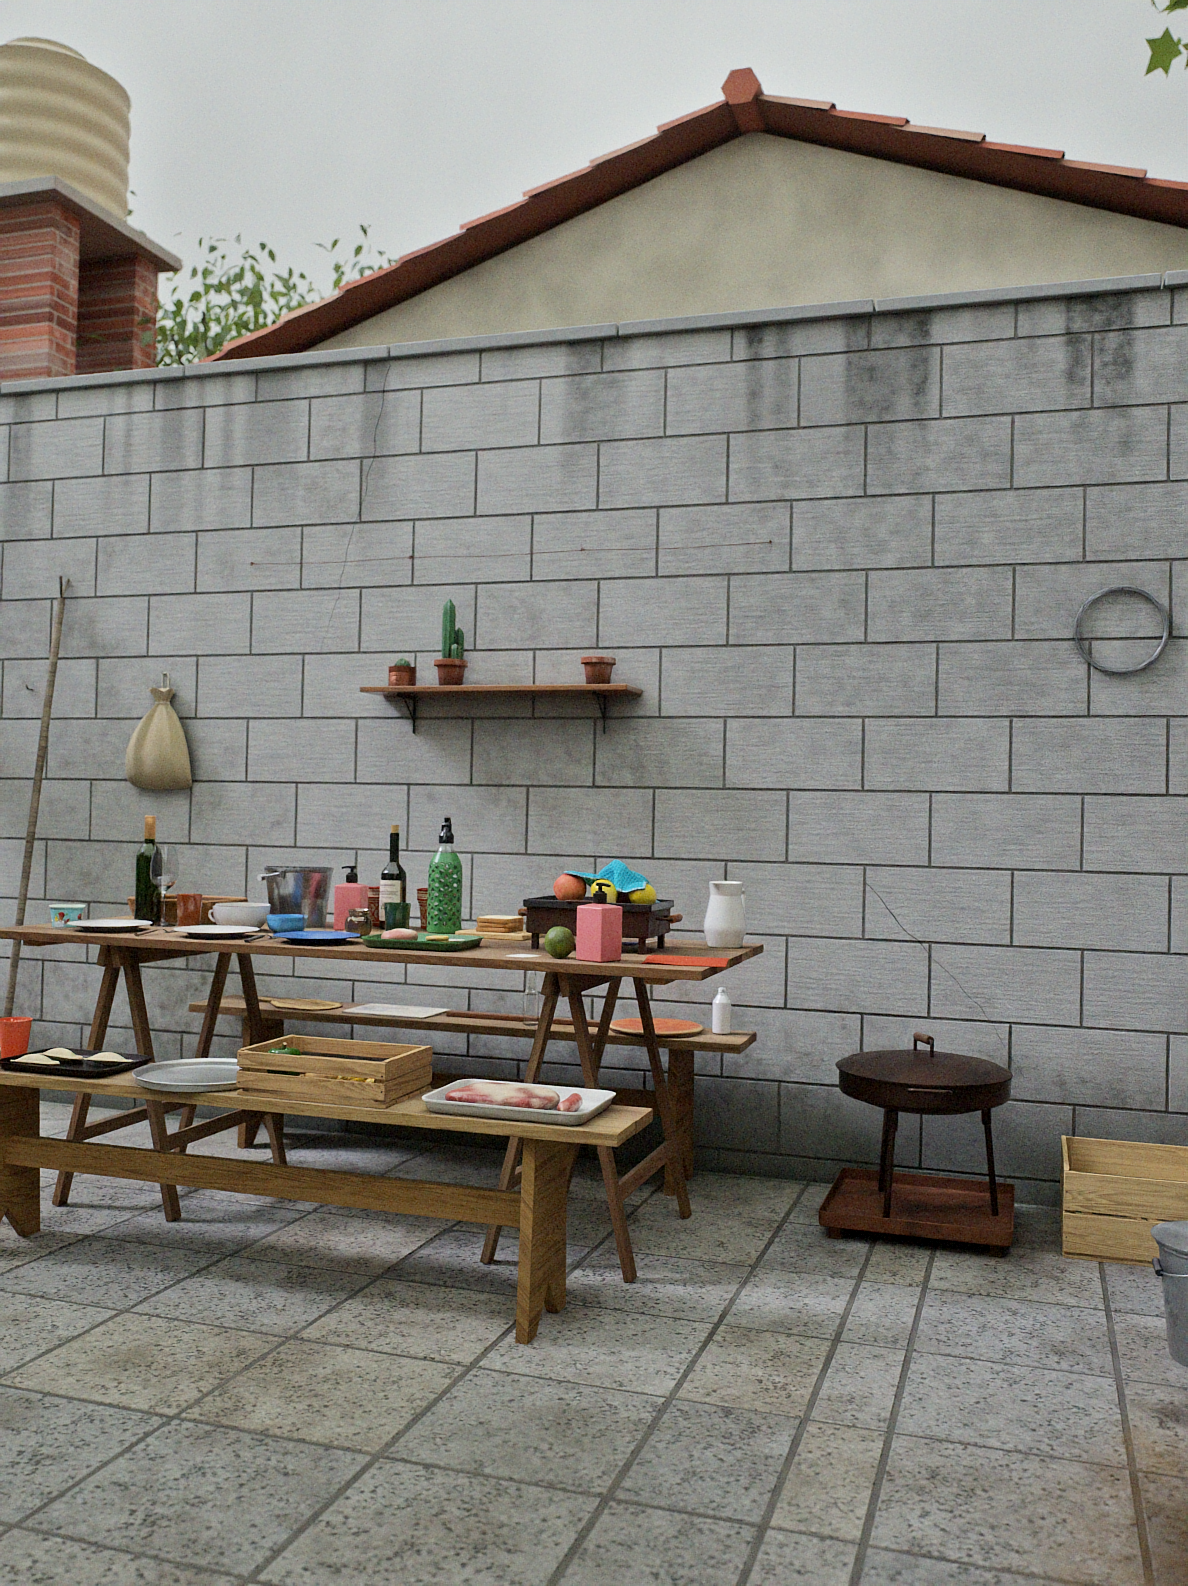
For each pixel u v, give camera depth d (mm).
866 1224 3476
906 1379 2642
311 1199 3051
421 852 4511
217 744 4761
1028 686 3926
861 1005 4050
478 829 4447
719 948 3575
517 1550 1989
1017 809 3927
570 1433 2373
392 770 4548
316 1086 2934
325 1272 3180
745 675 4185
